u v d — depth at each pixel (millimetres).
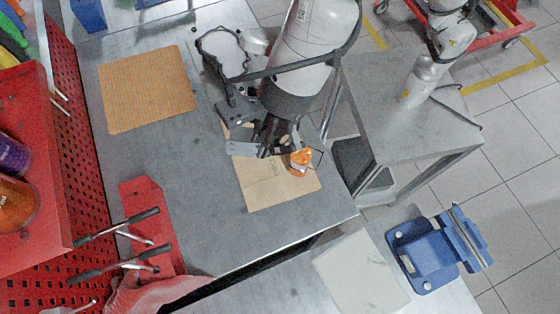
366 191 1555
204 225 790
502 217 1727
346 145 1611
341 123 1951
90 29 1051
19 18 655
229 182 837
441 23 753
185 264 751
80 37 1059
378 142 970
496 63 2174
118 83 955
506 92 2074
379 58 1105
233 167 855
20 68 448
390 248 775
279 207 812
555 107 2035
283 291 731
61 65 857
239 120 361
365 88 1051
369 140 972
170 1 1135
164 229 763
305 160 744
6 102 440
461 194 1778
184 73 974
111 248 737
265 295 727
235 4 1106
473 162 1861
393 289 736
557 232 1697
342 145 1611
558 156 1888
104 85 951
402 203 1751
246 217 800
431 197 1768
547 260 1635
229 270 748
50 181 393
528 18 2365
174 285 637
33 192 375
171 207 807
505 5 2118
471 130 994
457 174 1827
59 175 392
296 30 304
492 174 1832
